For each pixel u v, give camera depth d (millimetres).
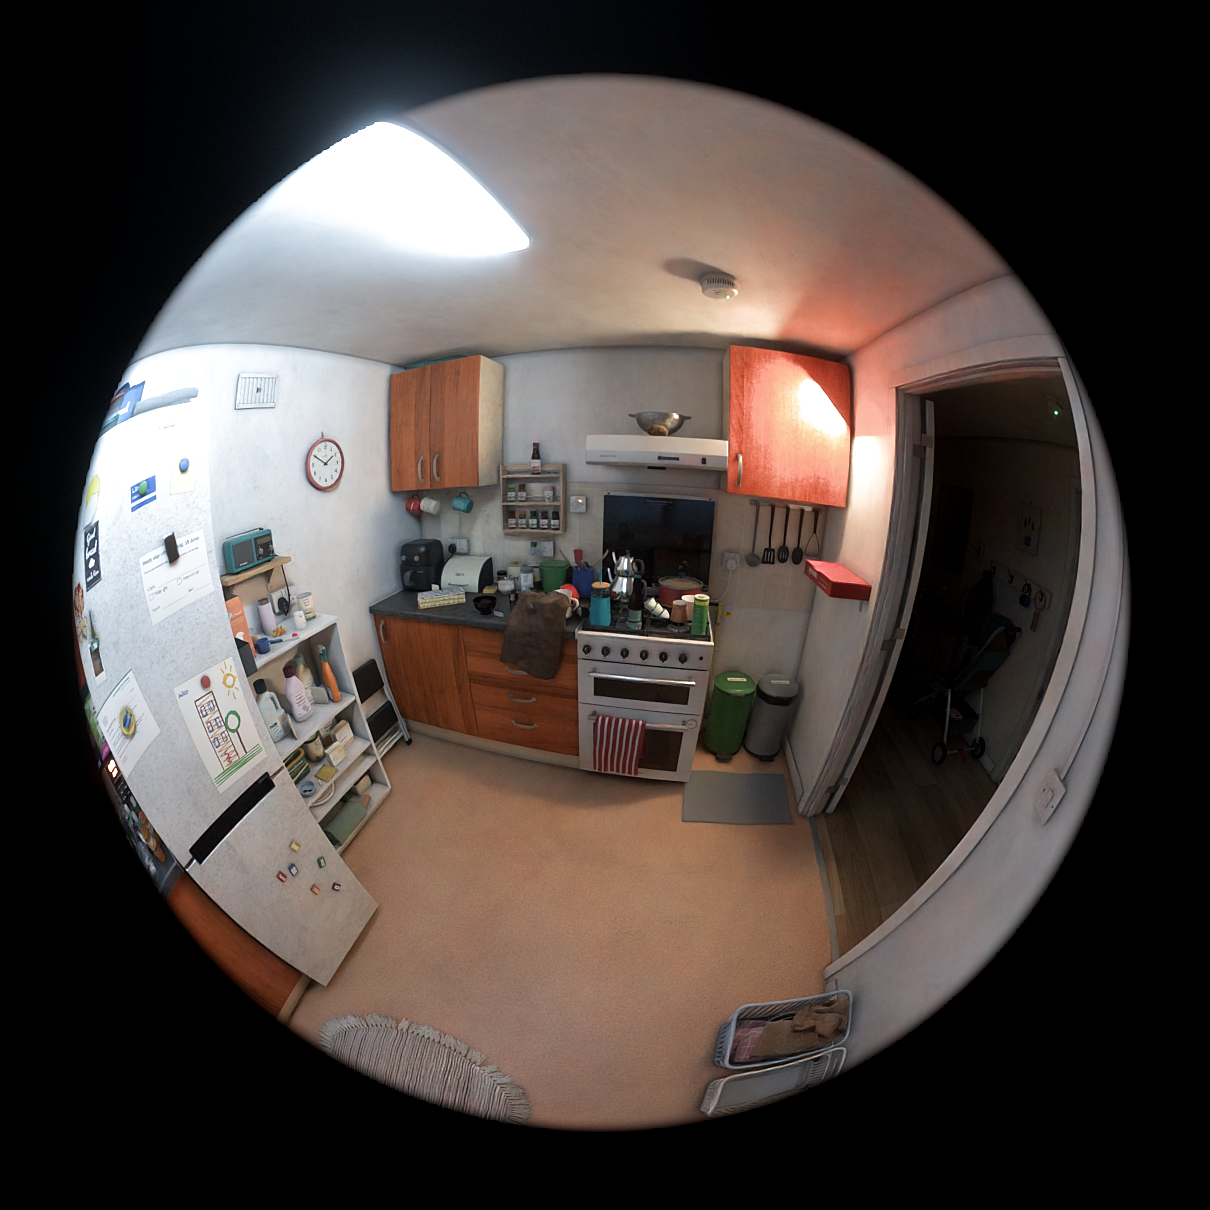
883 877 1156
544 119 213
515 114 180
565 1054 583
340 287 726
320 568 1551
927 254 345
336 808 1462
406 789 1817
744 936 1069
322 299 755
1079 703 225
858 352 1236
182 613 471
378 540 1969
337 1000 530
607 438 1572
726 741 2142
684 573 1956
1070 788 164
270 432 1097
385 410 1815
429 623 1907
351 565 1772
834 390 1392
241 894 441
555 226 658
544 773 2061
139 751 268
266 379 965
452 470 1881
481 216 521
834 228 456
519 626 1767
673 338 1610
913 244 343
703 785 1960
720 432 1863
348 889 909
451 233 618
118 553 249
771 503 1918
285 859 675
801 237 556
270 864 609
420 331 1333
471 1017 695
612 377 1869
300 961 513
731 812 1753
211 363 641
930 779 1676
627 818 1760
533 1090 367
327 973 601
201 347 540
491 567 2301
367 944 888
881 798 1655
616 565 1981
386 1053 347
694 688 1699
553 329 1523
